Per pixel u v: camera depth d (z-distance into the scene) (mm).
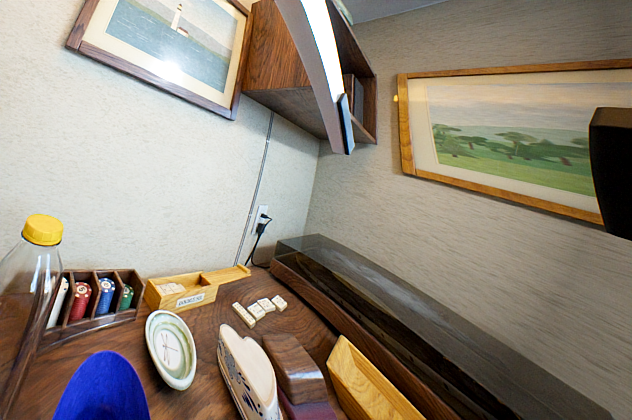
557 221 597
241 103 691
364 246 747
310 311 516
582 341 573
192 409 280
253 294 508
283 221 817
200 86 593
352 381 402
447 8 814
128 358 296
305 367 346
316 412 333
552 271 590
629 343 559
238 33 696
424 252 668
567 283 583
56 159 406
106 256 435
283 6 69
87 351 289
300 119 777
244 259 675
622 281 566
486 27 743
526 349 593
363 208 780
